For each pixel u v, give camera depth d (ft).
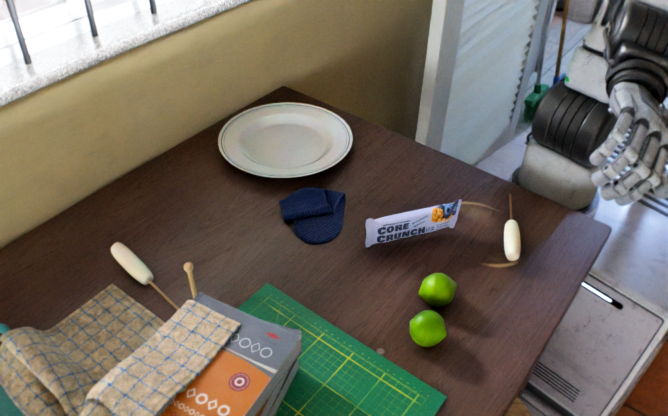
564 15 8.417
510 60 6.422
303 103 3.832
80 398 2.135
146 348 2.045
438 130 5.234
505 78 6.564
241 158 3.361
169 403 1.887
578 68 3.236
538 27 6.719
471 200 3.213
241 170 3.378
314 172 3.253
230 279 2.716
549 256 2.881
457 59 5.061
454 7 4.403
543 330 2.519
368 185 3.295
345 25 4.613
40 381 2.153
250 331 2.130
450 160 3.505
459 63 5.055
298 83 4.442
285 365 2.048
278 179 3.319
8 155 2.725
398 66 5.650
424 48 5.944
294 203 3.111
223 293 2.648
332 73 4.763
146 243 2.887
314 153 3.499
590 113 3.216
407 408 2.206
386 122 5.964
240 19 3.637
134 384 1.899
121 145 3.295
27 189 2.896
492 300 2.651
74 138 3.008
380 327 2.520
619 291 3.343
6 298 2.573
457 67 5.015
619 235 3.628
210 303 2.241
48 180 2.982
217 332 2.113
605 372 3.694
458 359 2.396
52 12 2.776
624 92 1.844
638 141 1.701
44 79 2.614
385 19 5.071
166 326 2.129
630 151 1.685
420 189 3.278
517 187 3.315
